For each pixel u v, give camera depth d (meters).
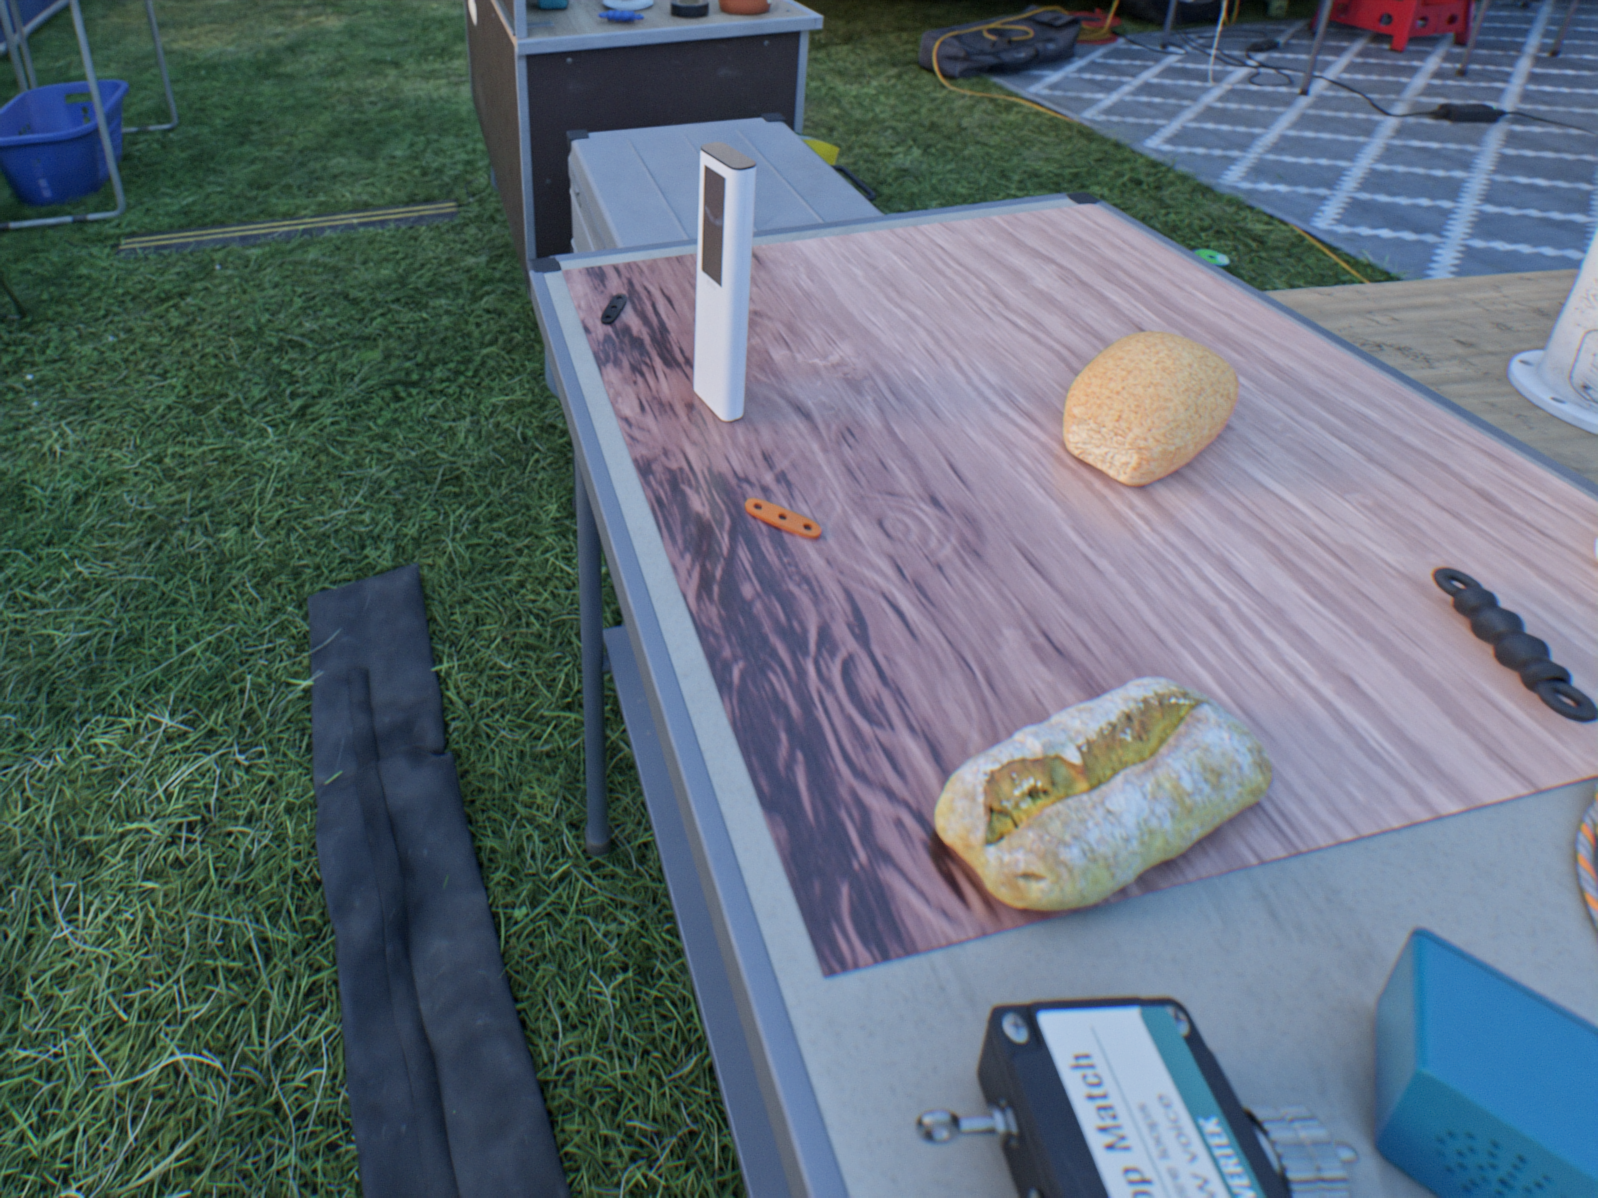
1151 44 3.612
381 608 1.245
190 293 2.080
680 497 0.504
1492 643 0.397
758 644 0.417
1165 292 0.678
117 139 2.811
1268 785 0.339
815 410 0.568
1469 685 0.387
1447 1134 0.244
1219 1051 0.281
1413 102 2.920
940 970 0.303
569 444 1.571
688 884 0.687
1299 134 2.709
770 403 0.576
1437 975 0.262
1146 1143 0.239
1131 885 0.323
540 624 1.238
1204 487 0.497
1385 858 0.329
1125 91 3.113
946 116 2.954
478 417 1.646
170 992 0.866
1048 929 0.312
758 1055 0.293
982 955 0.306
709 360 0.561
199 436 1.623
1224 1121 0.243
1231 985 0.296
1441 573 0.424
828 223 0.801
